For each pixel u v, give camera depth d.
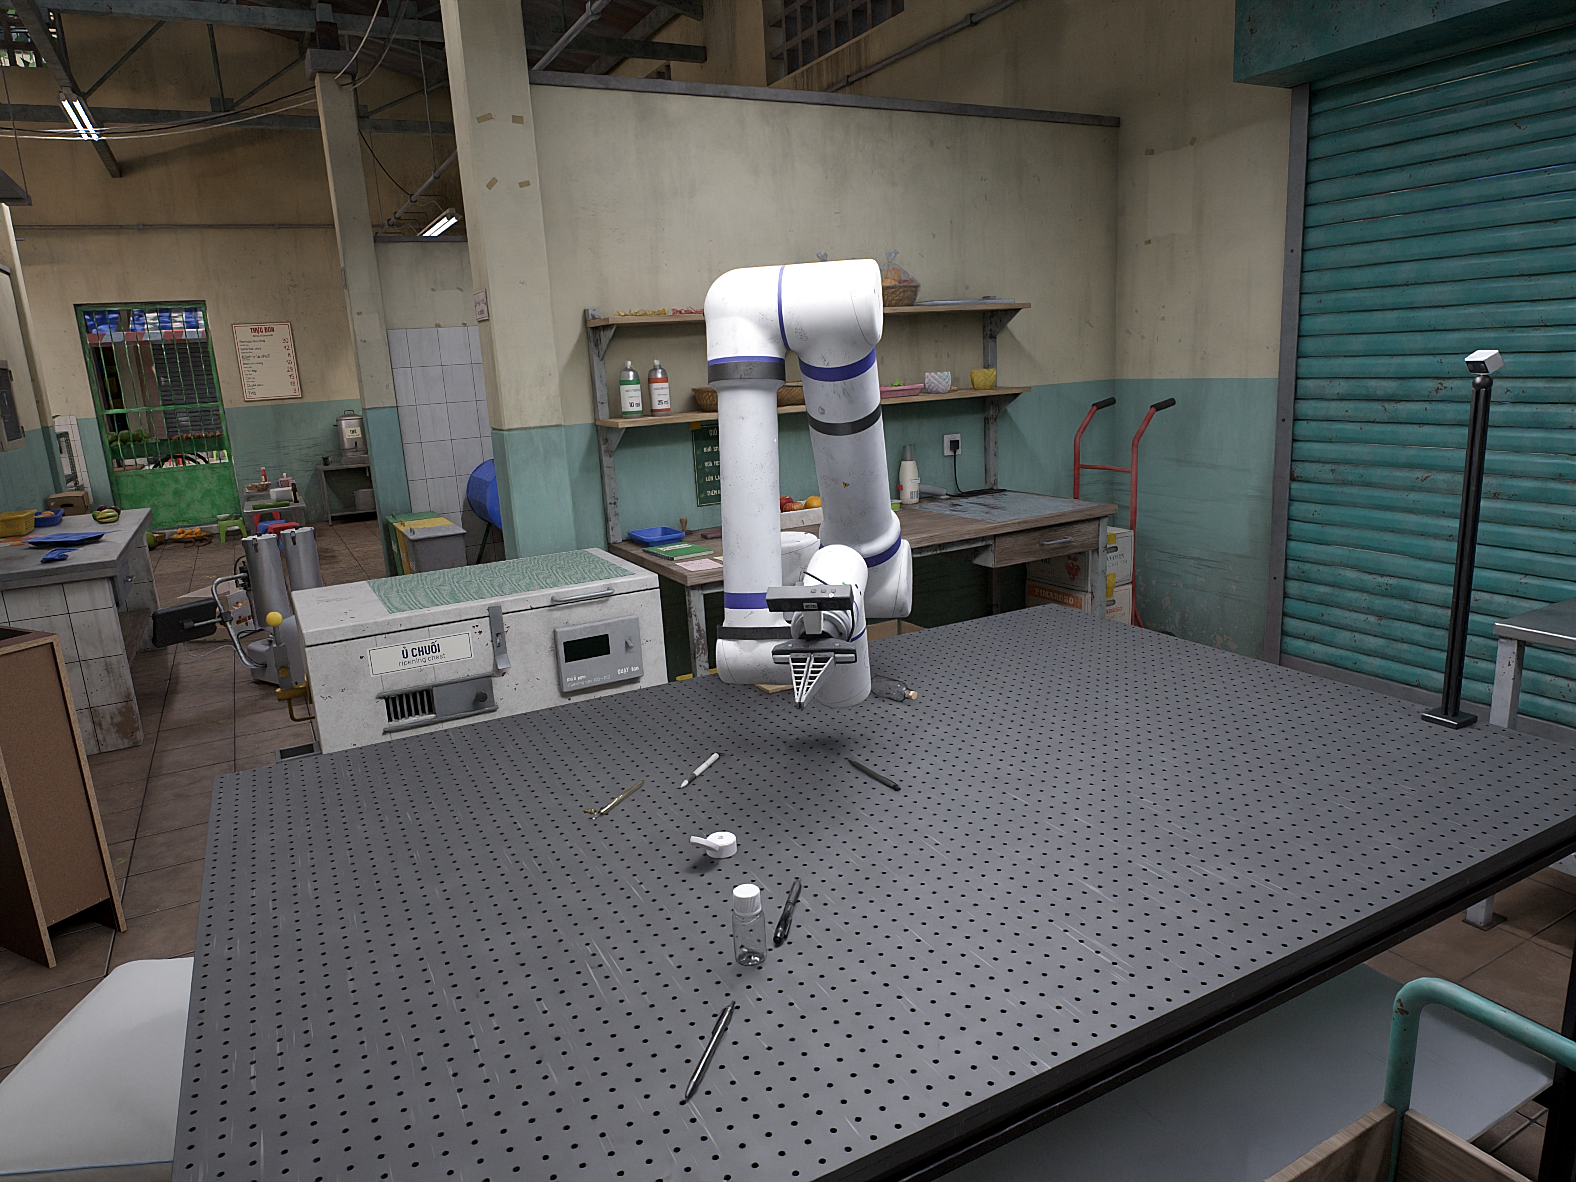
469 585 2.865
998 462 4.231
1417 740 1.599
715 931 1.183
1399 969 2.259
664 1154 0.852
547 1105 0.917
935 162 3.828
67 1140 1.792
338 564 8.058
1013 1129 0.935
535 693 2.764
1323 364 3.542
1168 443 4.264
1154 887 1.221
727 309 1.592
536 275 3.149
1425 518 3.318
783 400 3.490
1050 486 4.394
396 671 2.575
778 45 6.697
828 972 1.092
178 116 8.154
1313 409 3.602
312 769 1.748
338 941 1.205
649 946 1.160
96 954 2.624
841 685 1.643
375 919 1.250
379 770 1.727
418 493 6.839
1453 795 1.407
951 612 4.252
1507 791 1.412
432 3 8.296
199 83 9.391
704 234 3.440
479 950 1.171
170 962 2.264
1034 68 4.587
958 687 1.979
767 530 1.643
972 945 1.126
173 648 5.726
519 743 1.816
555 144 3.154
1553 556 3.001
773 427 1.644
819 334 1.590
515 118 3.035
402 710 3.118
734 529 1.642
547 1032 1.019
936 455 4.071
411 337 6.644
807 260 3.644
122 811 3.523
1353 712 1.731
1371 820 1.351
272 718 4.423
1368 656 3.576
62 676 2.557
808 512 3.560
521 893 1.294
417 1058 0.989
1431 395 3.234
